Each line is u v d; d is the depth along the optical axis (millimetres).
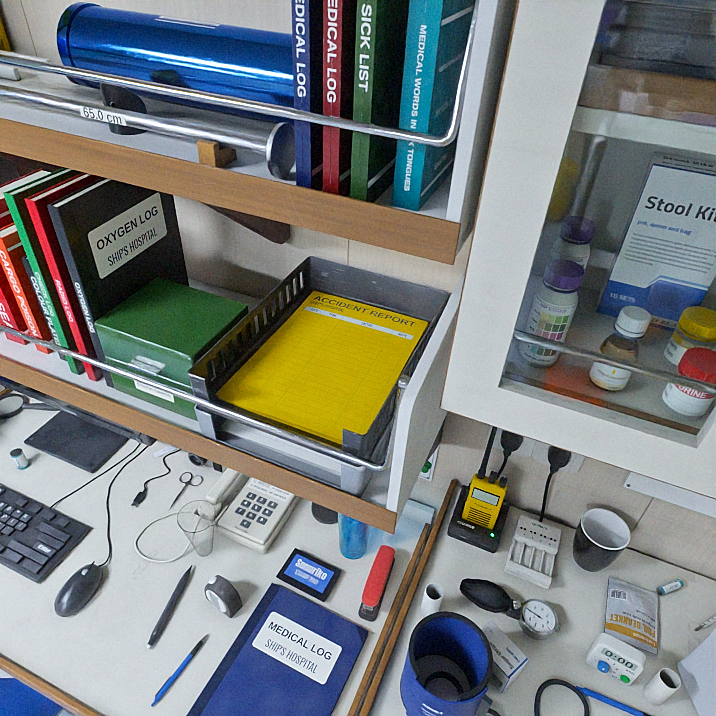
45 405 1468
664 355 686
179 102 765
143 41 714
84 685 982
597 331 718
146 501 1276
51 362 922
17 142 704
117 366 835
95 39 737
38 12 915
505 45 486
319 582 1131
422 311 936
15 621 1060
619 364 530
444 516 1105
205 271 1109
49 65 617
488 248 486
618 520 1004
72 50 756
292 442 722
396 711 838
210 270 1101
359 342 873
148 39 712
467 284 515
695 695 854
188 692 981
